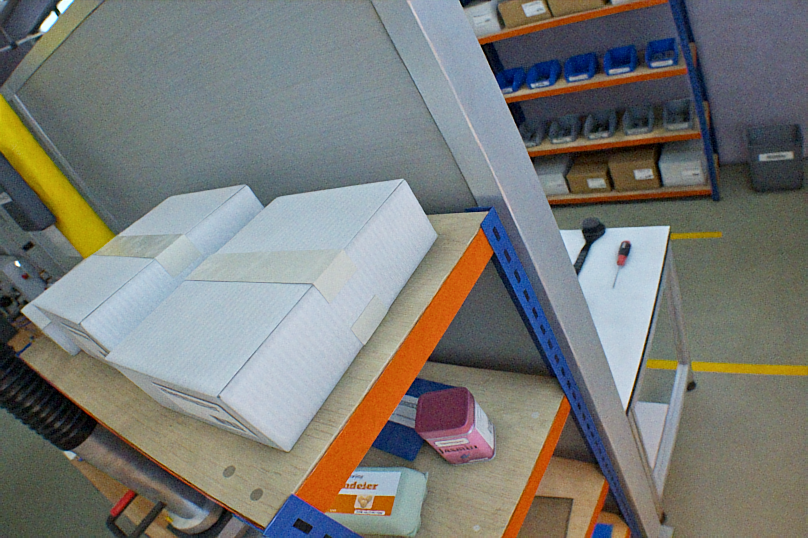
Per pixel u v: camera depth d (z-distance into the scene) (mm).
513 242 614
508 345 784
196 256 569
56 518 2307
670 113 2794
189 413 417
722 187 2804
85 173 1098
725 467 1448
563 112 3294
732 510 1308
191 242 566
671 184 2860
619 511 1089
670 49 2540
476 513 592
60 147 1073
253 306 406
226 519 1055
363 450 377
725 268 2258
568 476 925
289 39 549
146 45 667
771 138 2580
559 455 1015
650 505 1194
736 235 2415
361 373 411
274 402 352
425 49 481
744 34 2419
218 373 338
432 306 466
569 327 706
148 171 927
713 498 1373
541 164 3376
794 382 1597
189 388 335
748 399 1632
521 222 599
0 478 2822
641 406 1607
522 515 592
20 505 2495
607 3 2373
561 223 3168
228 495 334
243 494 331
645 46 2738
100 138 934
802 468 1314
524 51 3113
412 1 457
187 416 438
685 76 2745
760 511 1262
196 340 391
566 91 2705
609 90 3036
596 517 844
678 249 2519
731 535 1238
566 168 3263
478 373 825
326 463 345
